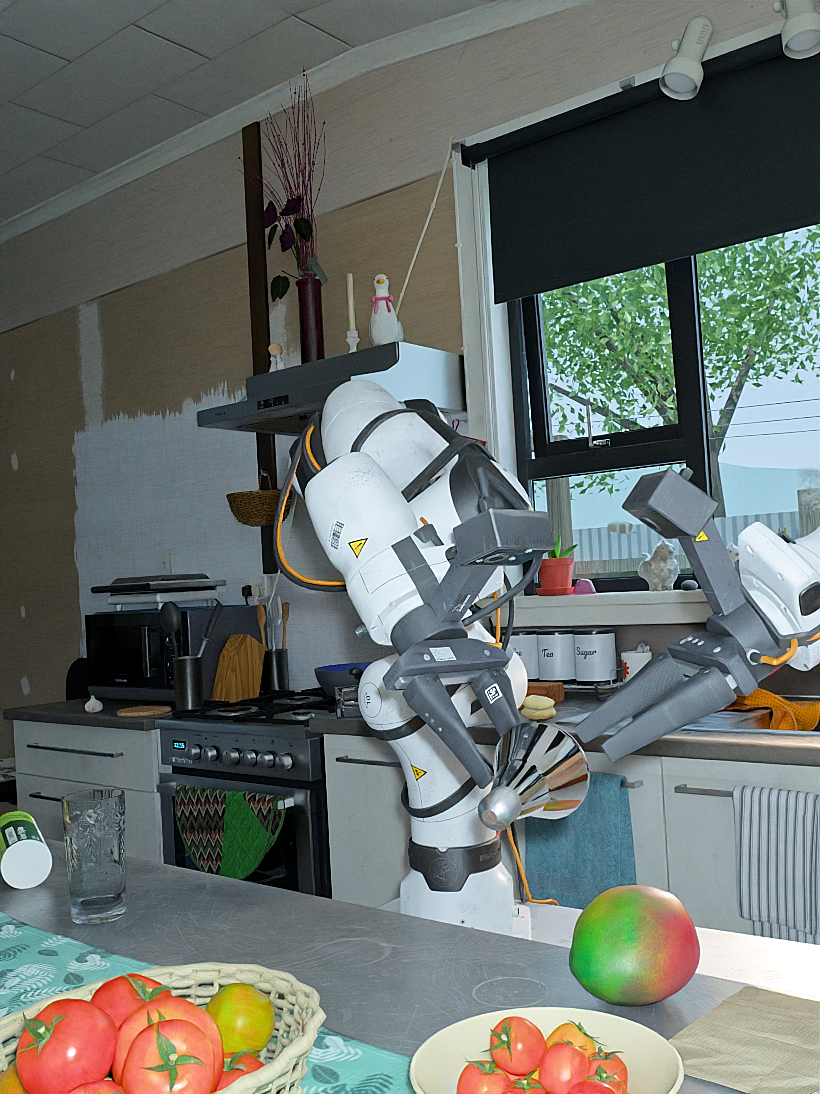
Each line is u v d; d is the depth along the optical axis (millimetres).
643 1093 627
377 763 2368
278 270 3488
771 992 817
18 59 3138
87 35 3028
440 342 3060
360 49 3177
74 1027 566
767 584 759
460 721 818
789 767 1813
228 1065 632
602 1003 819
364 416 1182
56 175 4030
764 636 767
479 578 850
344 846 2482
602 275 2683
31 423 4453
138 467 3978
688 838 1932
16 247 4526
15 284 4532
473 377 2963
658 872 1971
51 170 3979
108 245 4096
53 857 1379
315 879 2588
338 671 2872
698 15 2547
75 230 4240
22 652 4509
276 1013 694
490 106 2942
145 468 3951
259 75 3333
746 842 1805
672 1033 758
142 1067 533
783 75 2392
